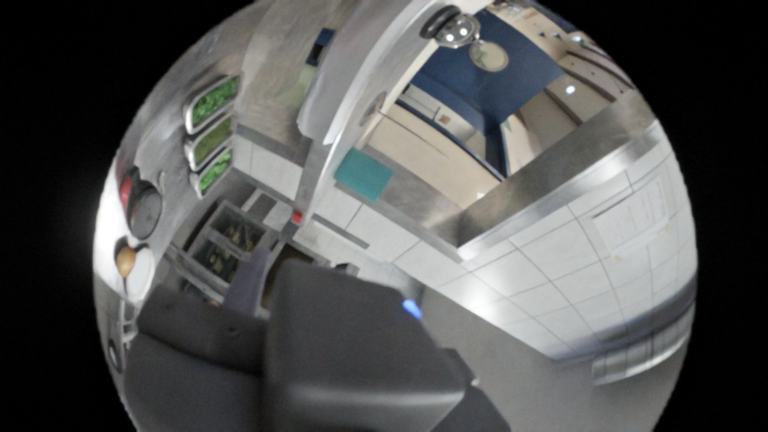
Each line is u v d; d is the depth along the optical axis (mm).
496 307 910
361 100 231
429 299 3501
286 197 721
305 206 412
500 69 1262
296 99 736
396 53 182
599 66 1036
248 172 659
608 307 646
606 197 354
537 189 461
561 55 2310
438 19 131
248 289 84
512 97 1455
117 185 96
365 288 53
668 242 270
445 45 179
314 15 304
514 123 2218
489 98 1555
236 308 71
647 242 346
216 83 228
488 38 1020
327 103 201
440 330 2860
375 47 138
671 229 231
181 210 461
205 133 326
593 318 741
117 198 117
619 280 518
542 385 1320
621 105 188
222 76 253
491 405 64
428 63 1432
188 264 1605
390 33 124
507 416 1419
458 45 173
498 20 777
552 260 592
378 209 643
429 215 674
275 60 405
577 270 580
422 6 95
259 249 119
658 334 440
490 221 590
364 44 135
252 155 587
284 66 477
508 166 1383
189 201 486
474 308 972
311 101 203
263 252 118
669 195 175
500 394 1611
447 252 707
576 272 587
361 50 142
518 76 1249
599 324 759
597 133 299
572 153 377
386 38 130
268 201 2997
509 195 559
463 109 1780
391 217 655
